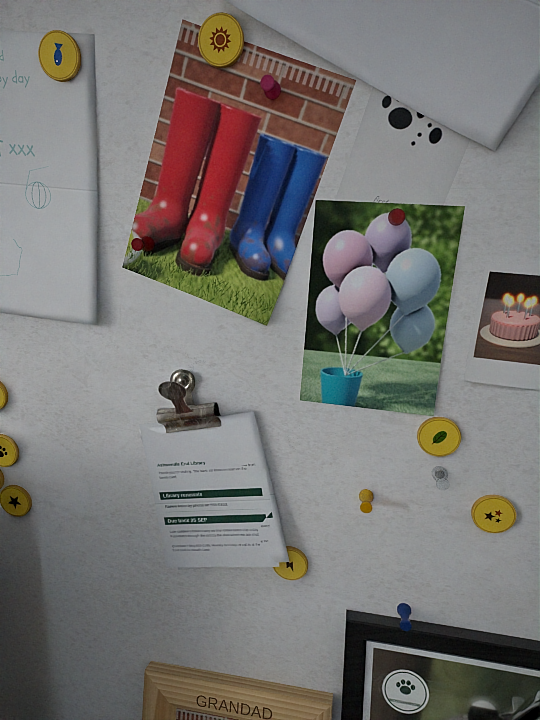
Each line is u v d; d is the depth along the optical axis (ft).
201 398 1.371
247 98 1.158
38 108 1.256
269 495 1.385
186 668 1.607
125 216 1.284
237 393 1.347
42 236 1.332
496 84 1.039
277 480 1.389
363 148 1.137
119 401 1.422
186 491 1.432
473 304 1.177
